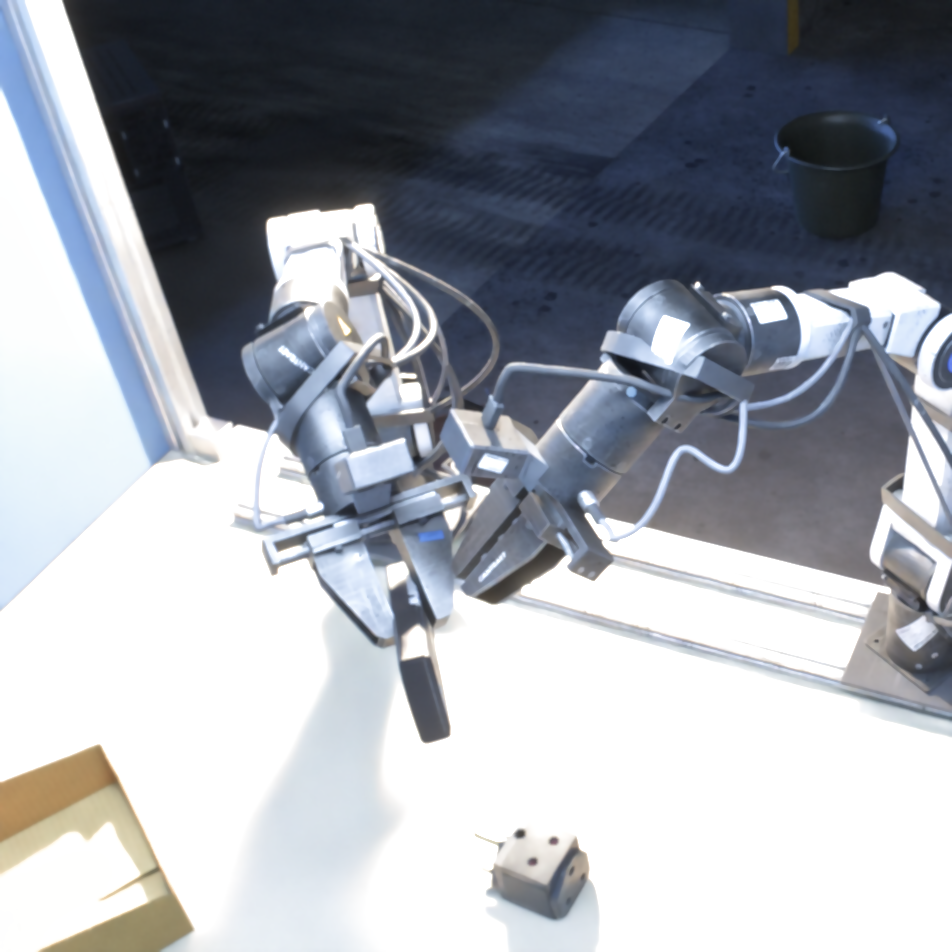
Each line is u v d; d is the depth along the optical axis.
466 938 1.101
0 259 1.314
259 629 1.378
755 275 3.298
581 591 1.419
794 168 3.328
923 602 1.235
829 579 1.433
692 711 1.291
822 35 4.457
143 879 1.138
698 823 1.190
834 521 2.599
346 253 1.143
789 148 3.276
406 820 1.194
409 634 0.854
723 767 1.238
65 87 1.303
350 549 0.889
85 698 1.304
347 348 0.919
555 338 3.096
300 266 1.051
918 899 1.127
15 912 1.106
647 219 3.516
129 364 1.517
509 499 0.886
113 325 1.481
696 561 1.425
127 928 1.052
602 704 1.298
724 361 0.847
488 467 0.815
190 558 1.461
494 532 0.883
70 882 1.130
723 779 1.228
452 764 1.243
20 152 1.311
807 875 1.147
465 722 1.282
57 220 1.375
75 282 1.415
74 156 1.345
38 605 1.404
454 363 3.016
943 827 1.184
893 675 1.290
